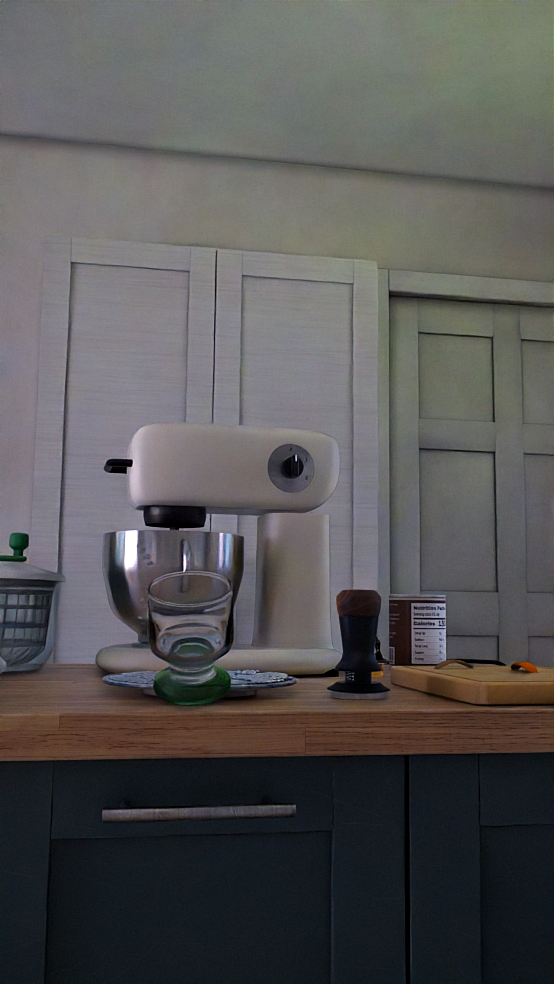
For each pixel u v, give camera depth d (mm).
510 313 3068
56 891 805
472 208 3064
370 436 2508
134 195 2862
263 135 2795
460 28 2269
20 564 1237
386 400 2906
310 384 2504
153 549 1198
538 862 885
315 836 851
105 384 2405
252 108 2644
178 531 1201
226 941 825
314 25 2264
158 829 820
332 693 941
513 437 3013
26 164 2813
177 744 793
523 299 3038
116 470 1319
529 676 971
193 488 1252
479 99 2583
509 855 881
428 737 833
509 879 878
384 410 2901
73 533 2342
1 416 2704
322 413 2500
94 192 2840
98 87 2547
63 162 2835
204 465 1259
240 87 2538
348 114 2670
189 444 1258
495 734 845
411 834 859
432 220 3032
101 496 2366
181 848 829
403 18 2233
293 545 1285
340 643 2428
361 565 2457
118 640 2328
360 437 2502
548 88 2524
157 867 823
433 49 2355
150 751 788
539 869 885
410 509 2919
